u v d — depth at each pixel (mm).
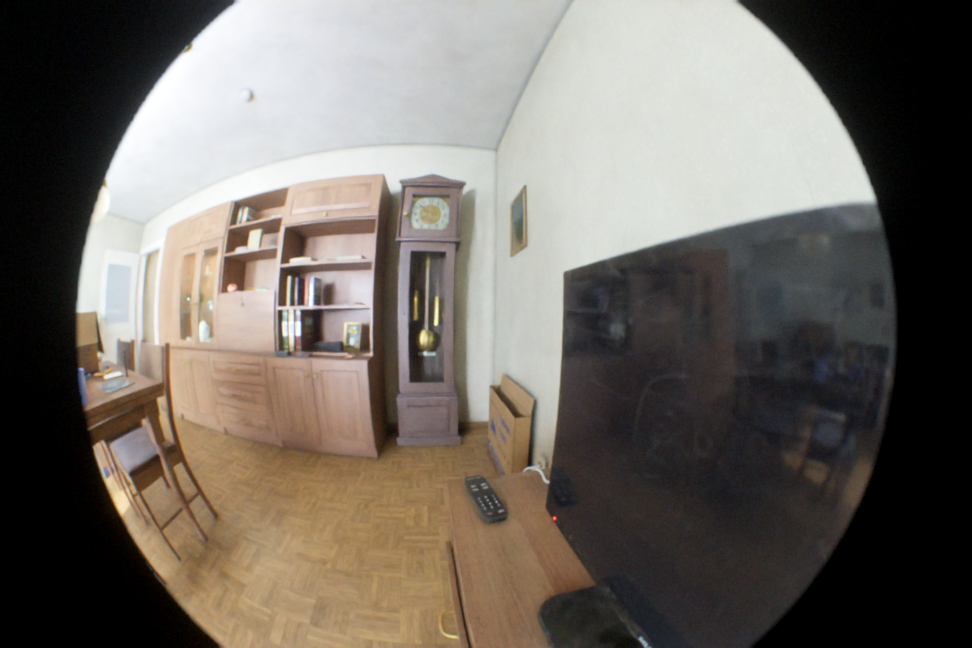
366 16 479
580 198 817
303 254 1784
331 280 1856
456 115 1557
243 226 1358
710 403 140
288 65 608
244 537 508
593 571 233
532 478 610
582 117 707
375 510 1033
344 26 499
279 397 1367
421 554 791
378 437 1640
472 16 614
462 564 325
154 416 295
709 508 114
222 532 443
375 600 498
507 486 578
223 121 721
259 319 1419
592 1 333
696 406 154
